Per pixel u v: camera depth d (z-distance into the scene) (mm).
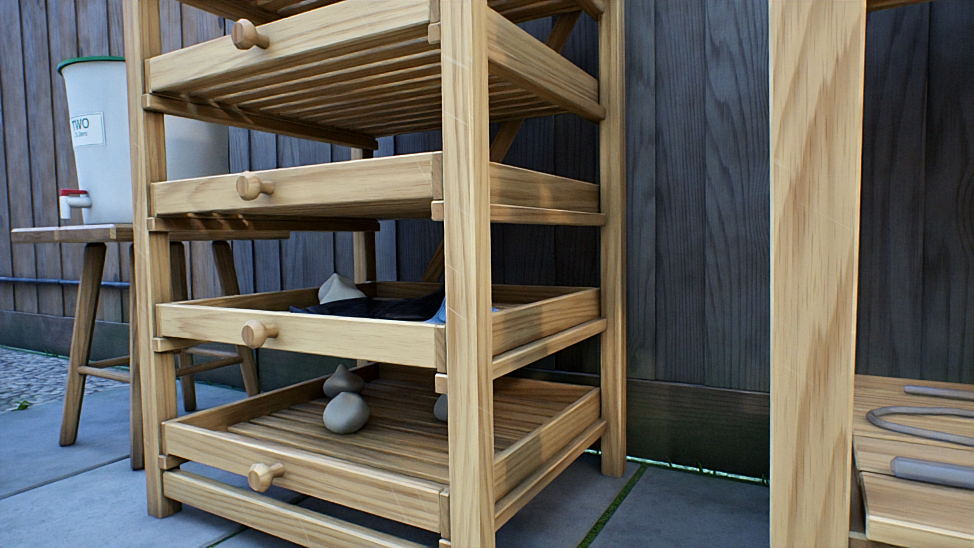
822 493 412
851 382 400
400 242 1335
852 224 392
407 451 819
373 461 782
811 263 406
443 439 880
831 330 403
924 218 851
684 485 957
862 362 895
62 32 2017
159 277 852
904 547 389
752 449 980
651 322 1054
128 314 1920
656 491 937
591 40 1086
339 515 865
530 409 1011
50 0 2055
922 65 837
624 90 977
